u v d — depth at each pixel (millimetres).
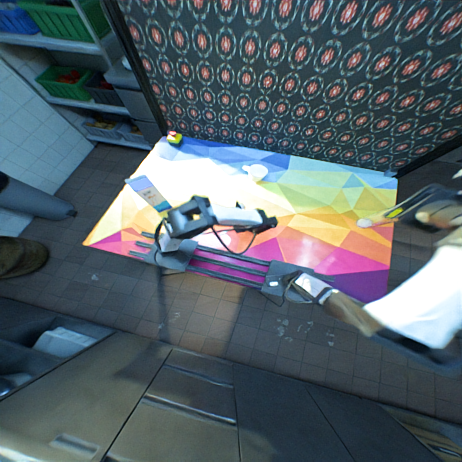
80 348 1133
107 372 793
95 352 912
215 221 312
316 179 855
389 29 419
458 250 195
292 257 720
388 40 436
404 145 700
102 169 1841
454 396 1149
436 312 187
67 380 701
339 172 868
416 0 371
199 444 573
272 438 655
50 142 1553
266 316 1329
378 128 659
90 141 1859
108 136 1755
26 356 822
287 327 1302
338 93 577
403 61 467
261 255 724
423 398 1147
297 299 630
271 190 835
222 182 855
